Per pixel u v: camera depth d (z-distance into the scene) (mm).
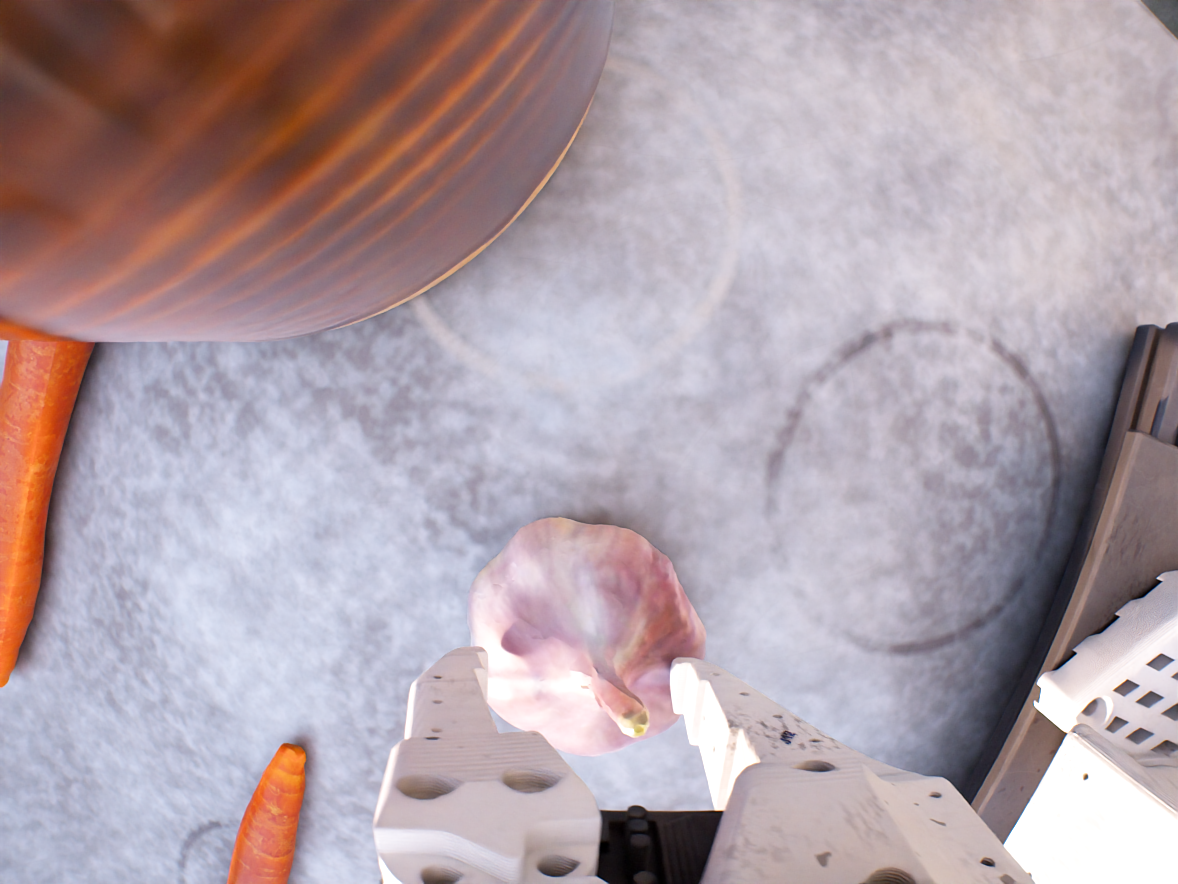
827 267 161
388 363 168
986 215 157
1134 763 97
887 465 166
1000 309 160
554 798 54
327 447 171
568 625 133
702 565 170
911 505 167
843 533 168
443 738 69
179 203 54
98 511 178
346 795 183
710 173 160
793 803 54
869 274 161
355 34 51
